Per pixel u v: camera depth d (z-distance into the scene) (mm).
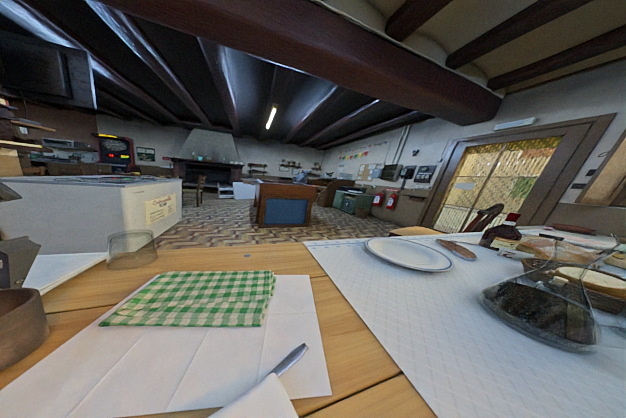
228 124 4241
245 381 172
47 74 1078
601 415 169
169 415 144
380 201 3277
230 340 212
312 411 157
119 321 220
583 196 1126
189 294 277
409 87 1440
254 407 136
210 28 1013
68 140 3885
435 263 458
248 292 293
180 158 4212
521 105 1721
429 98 1580
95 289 278
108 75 2101
